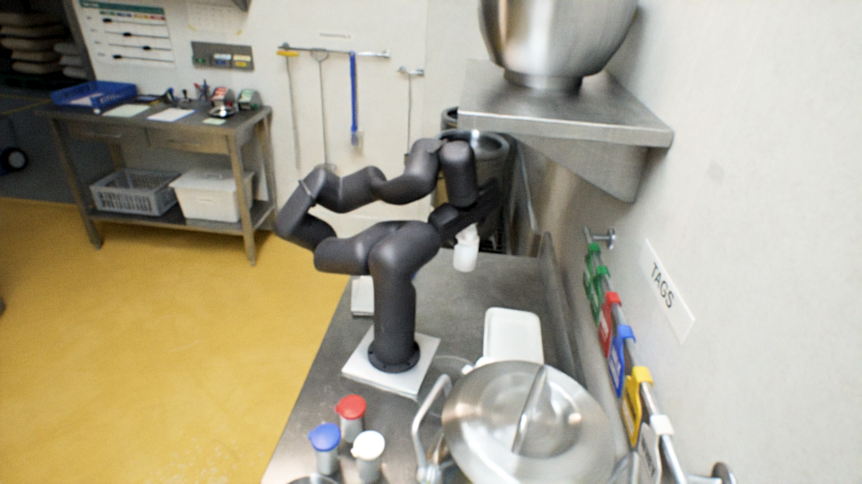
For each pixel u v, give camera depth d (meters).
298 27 2.666
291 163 3.085
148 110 2.626
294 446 0.890
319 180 1.065
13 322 2.394
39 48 5.887
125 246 3.037
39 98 5.659
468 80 0.990
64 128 4.839
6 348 2.244
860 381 0.384
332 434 0.829
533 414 0.530
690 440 0.623
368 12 2.590
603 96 0.938
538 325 1.189
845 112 0.423
